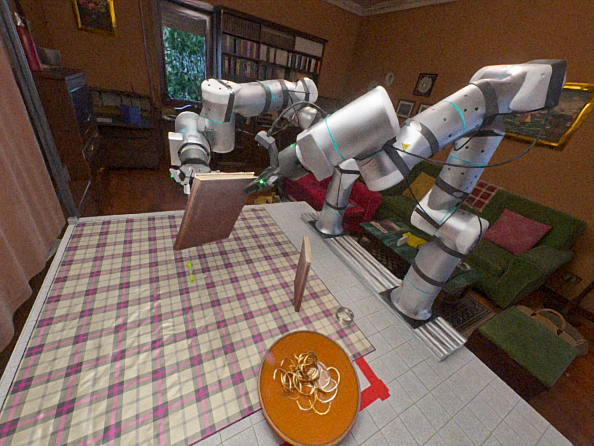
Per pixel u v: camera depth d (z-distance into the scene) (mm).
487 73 616
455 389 740
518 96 530
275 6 3787
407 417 650
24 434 498
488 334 1544
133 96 3522
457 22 3147
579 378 1815
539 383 1341
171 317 782
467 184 710
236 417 584
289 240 1285
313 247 1269
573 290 2510
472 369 809
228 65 3880
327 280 1066
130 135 3353
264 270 1050
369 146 473
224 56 3614
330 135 465
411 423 639
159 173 3714
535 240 2383
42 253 870
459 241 729
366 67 4522
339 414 592
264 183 530
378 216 3462
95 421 534
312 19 4126
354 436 593
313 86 965
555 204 2553
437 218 768
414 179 3568
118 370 627
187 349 703
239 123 4018
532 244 2391
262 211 1513
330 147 473
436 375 769
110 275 885
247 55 3747
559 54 2408
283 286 987
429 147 550
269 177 557
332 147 472
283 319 850
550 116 2506
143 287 864
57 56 2118
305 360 701
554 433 679
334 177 1196
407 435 614
